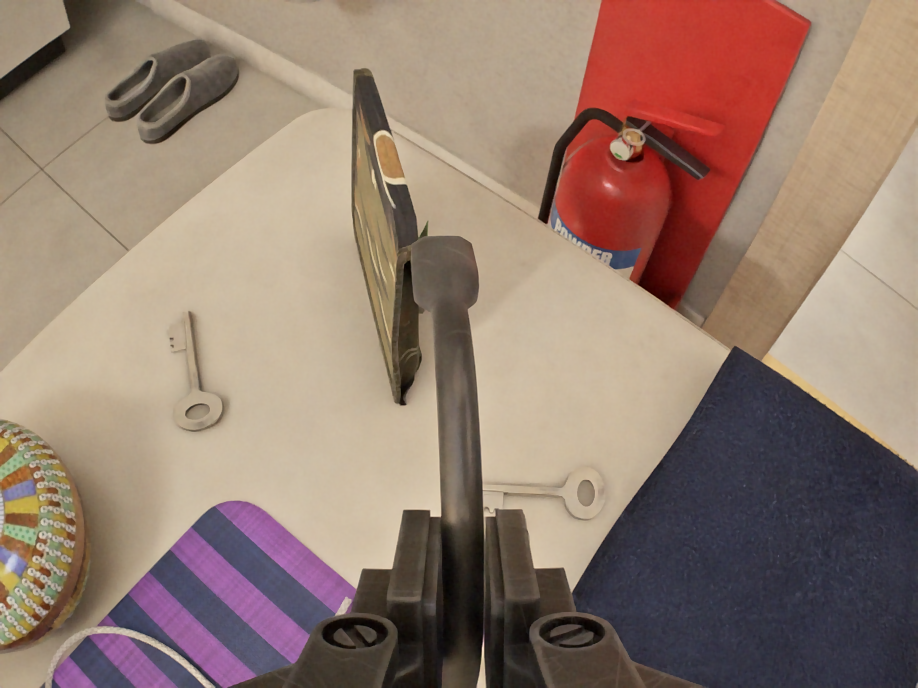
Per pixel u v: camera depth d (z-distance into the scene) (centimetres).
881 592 43.8
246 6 143.2
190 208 58.7
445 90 125.6
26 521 36.8
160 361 51.0
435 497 47.7
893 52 68.1
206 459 47.8
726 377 49.8
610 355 53.8
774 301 107.9
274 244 56.4
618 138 88.3
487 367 52.4
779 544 45.4
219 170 141.5
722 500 46.5
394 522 46.8
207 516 45.8
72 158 142.0
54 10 141.4
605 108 102.4
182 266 55.2
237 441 48.5
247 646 42.1
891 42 67.4
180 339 51.7
